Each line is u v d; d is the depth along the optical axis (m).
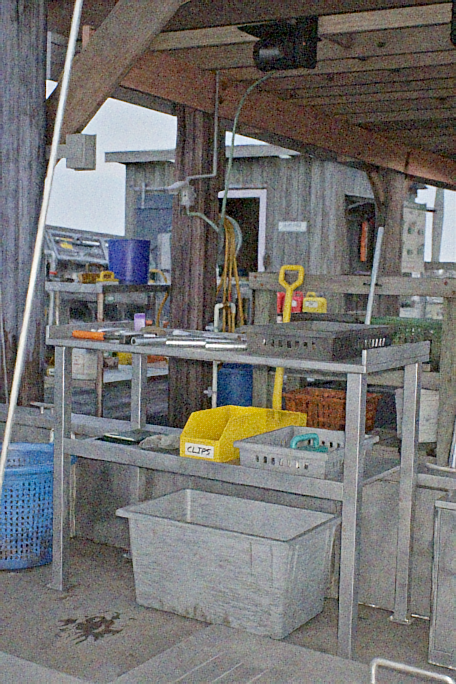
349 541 2.466
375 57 5.416
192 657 1.452
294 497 3.081
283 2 4.390
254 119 6.219
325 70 5.589
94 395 7.452
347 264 12.992
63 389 2.975
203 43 5.036
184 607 2.816
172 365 5.984
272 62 4.673
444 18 4.327
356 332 2.555
